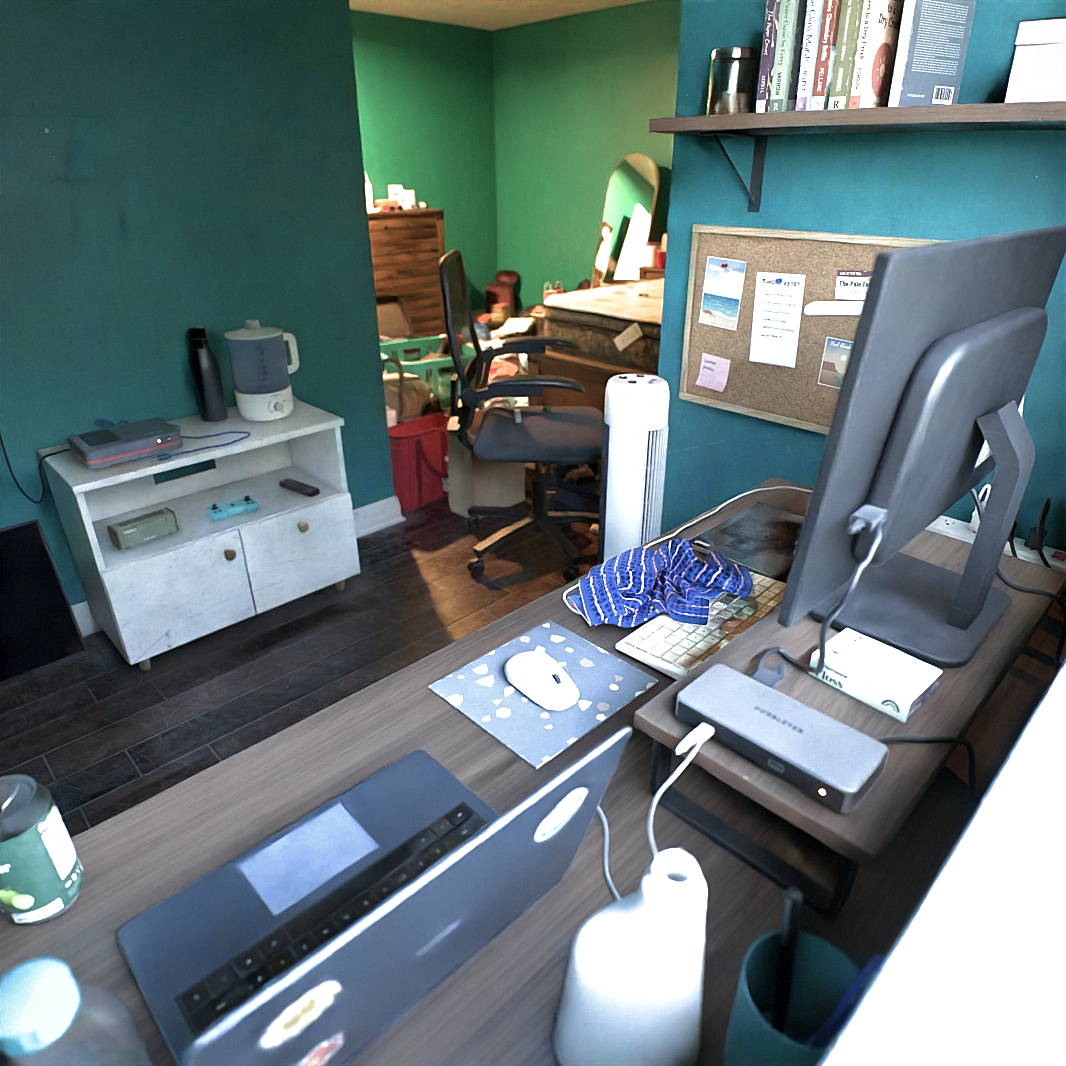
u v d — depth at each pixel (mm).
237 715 1938
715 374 1692
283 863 640
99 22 1803
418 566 2673
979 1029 260
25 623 2057
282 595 2295
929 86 1139
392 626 2321
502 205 6684
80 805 1653
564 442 2412
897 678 676
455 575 2612
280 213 2290
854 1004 439
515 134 6299
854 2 1117
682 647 924
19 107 1749
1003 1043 255
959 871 322
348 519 2380
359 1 5004
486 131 6398
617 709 841
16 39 1700
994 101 1154
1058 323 1190
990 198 1203
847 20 1133
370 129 5654
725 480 1782
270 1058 385
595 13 5358
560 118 5901
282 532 2223
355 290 2561
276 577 2259
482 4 5150
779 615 646
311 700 1994
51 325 1953
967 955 286
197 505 2271
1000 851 331
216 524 2147
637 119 5399
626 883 636
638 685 880
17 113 1750
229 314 2282
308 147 2282
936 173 1249
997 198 1196
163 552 1992
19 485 1930
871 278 499
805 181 1416
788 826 691
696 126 1313
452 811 693
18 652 2050
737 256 1559
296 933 579
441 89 5962
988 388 692
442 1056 508
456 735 807
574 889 631
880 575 876
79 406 2066
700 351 1703
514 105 6202
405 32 5587
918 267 522
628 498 1700
